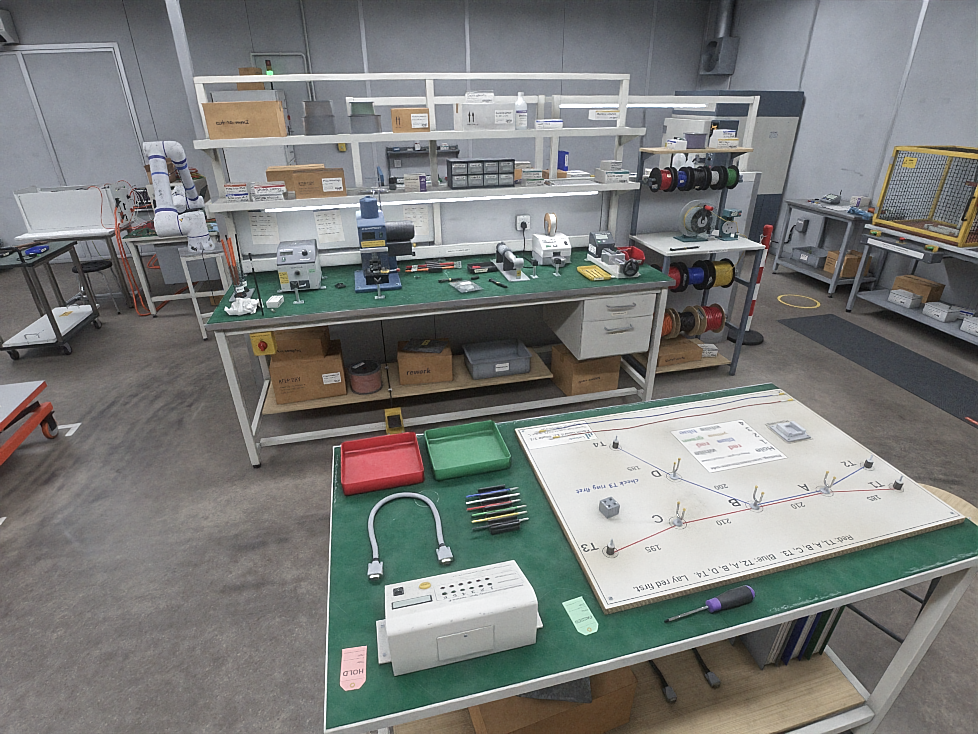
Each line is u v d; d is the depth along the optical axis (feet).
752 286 10.947
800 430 4.886
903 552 3.685
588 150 24.591
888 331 14.162
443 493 4.332
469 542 3.849
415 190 9.335
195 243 13.175
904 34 14.890
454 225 10.551
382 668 2.985
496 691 2.875
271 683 5.694
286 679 5.737
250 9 19.084
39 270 20.397
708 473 4.430
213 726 5.276
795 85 19.019
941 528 3.882
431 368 10.405
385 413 9.701
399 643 2.811
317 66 20.452
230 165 19.143
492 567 3.360
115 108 19.427
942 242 12.527
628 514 4.007
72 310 14.637
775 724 4.681
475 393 11.365
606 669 3.046
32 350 13.589
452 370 11.011
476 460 4.703
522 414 10.596
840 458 4.583
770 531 3.823
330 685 2.895
